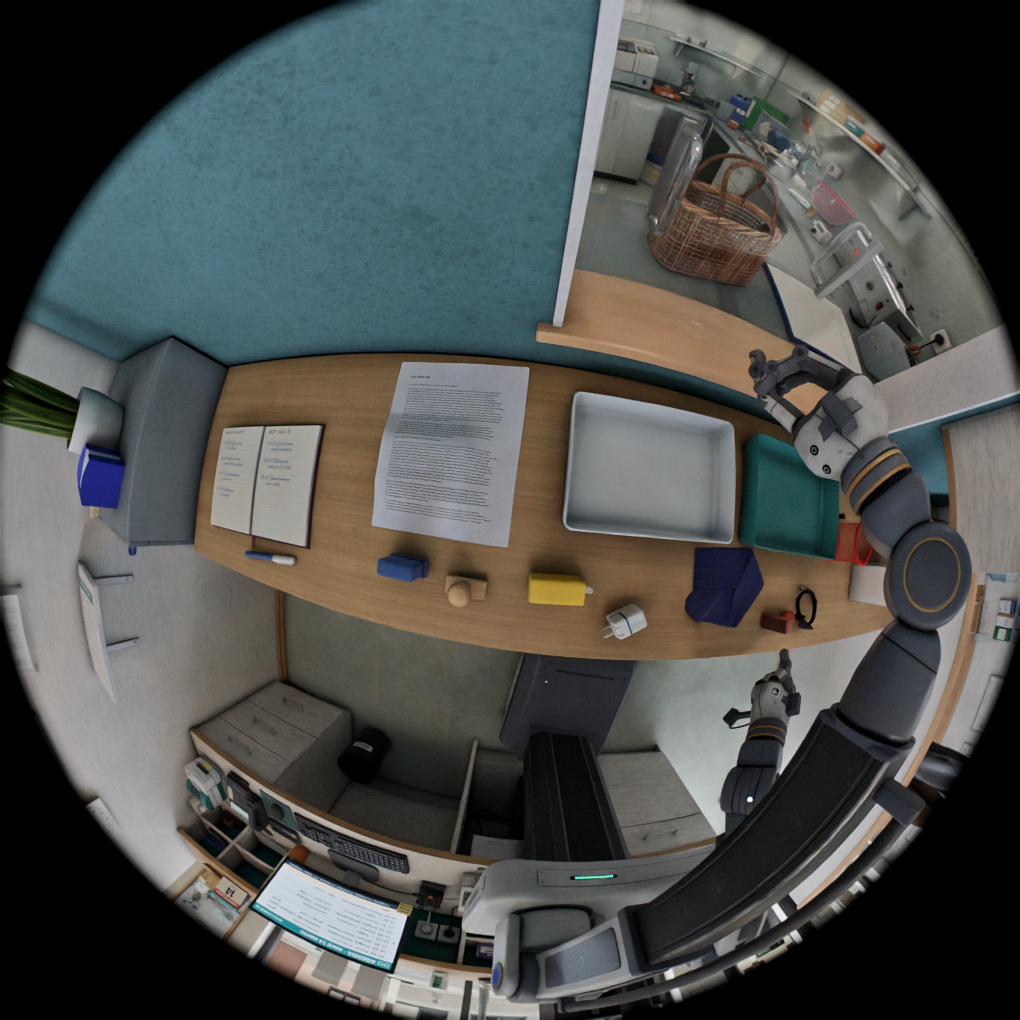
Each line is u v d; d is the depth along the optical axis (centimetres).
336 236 20.3
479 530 43.4
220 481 43.8
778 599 41.3
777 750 18.7
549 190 15.9
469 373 45.4
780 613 41.1
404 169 13.8
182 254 14.2
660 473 43.3
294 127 6.9
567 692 101.6
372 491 44.3
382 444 43.6
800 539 41.7
